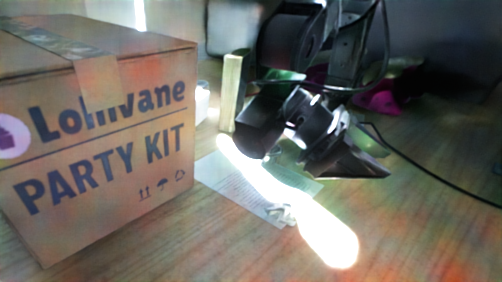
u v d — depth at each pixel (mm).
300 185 502
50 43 290
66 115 258
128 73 280
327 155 349
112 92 277
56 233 327
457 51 849
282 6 299
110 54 257
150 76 301
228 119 648
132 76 285
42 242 320
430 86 936
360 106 824
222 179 510
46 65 225
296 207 453
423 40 896
